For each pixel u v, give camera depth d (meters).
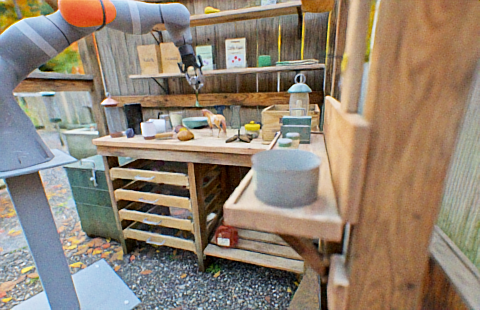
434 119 0.246
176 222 1.350
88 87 1.806
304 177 0.328
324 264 0.396
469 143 0.452
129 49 1.740
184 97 1.677
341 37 0.749
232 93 1.560
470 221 0.438
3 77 0.822
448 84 0.234
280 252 1.345
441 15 0.221
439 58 0.231
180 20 1.060
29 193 0.960
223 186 1.689
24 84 1.419
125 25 0.991
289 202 0.339
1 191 2.715
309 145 0.698
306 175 0.328
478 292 0.381
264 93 1.493
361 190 0.292
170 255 1.578
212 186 1.553
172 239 1.403
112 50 1.789
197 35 1.551
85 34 0.990
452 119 0.242
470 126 0.452
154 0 1.544
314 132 0.854
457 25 0.220
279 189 0.336
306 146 0.688
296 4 1.163
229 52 1.383
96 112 1.911
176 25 1.075
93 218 1.697
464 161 0.462
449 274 0.421
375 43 0.260
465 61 0.226
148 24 1.030
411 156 0.263
